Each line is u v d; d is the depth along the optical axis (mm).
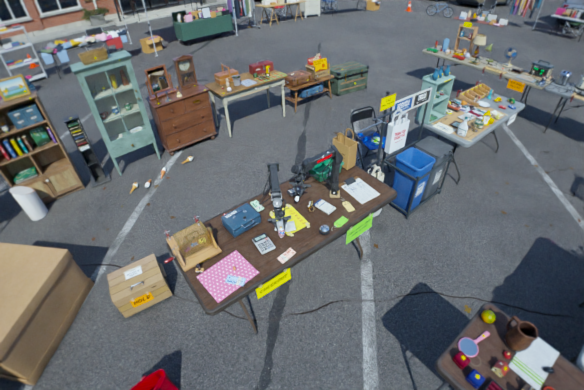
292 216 2464
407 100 3017
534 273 2762
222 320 2579
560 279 2687
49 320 2313
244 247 2240
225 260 2152
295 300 2713
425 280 2797
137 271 2624
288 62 7763
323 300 2702
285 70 7279
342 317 2567
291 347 2385
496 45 9264
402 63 7595
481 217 3378
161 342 2423
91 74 3369
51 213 3687
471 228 3258
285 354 2342
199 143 4816
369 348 2346
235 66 7708
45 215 3656
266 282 2046
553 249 2965
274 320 2571
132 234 3373
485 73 7100
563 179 3853
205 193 3877
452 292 2678
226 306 1907
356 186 2710
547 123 5096
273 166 2260
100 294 2775
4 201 3917
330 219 2425
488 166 4124
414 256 3017
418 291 2713
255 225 2404
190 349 2381
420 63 7613
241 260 2150
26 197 3384
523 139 4673
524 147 4488
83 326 2520
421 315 2532
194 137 4618
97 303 2700
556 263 2830
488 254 2975
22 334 2050
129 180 4157
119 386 2146
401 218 3427
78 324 2534
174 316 2608
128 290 2474
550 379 1429
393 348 2333
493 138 4703
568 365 1471
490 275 2784
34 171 3586
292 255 2166
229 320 2578
